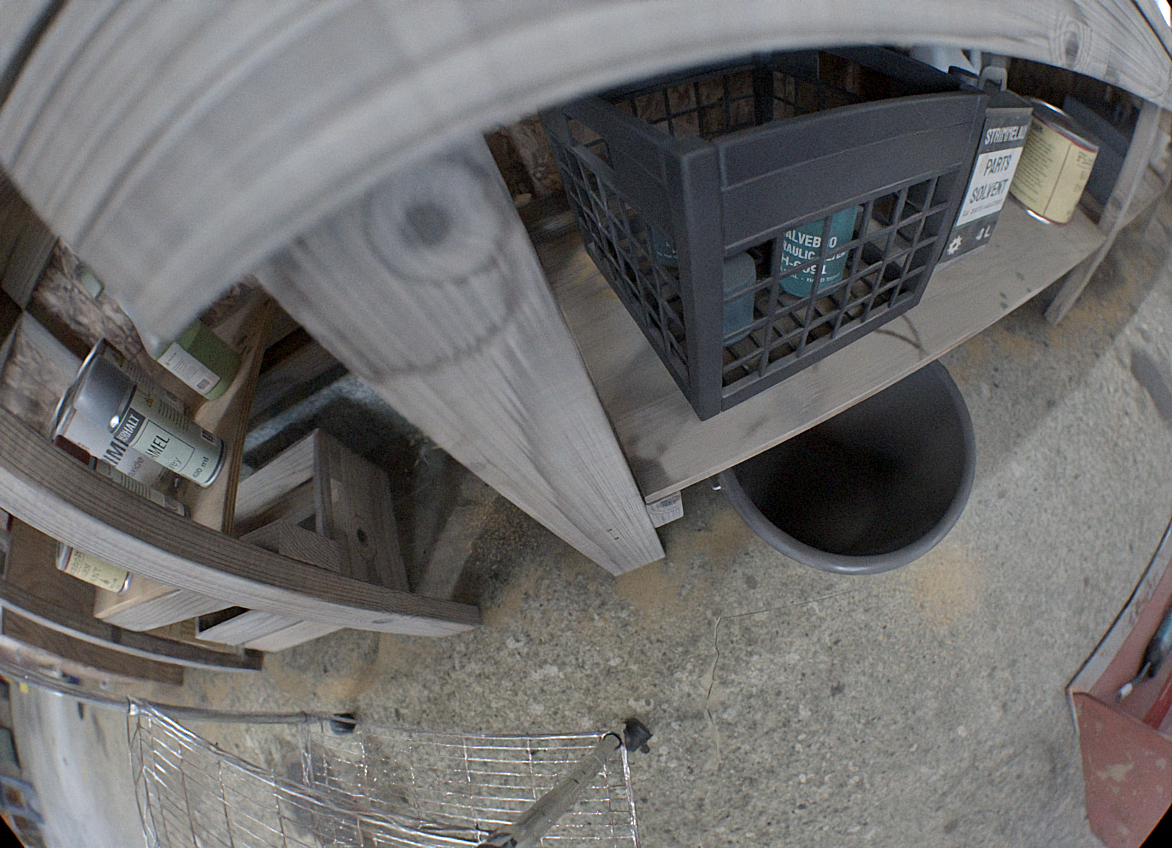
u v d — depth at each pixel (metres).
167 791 0.483
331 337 0.141
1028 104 0.221
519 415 0.217
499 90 0.066
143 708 0.219
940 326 0.383
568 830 0.433
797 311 0.448
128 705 0.217
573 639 0.603
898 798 0.321
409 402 0.183
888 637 0.466
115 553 0.176
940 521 0.337
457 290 0.145
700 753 0.463
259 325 0.524
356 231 0.113
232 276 0.074
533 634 0.621
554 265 0.598
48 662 0.369
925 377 0.439
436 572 0.719
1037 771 0.213
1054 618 0.347
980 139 0.253
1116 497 0.365
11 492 0.089
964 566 0.470
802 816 0.361
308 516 0.854
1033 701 0.296
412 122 0.066
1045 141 0.304
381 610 0.428
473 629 0.647
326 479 0.638
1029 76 0.539
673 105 0.611
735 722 0.475
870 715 0.415
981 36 0.059
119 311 0.490
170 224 0.057
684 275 0.262
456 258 0.135
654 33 0.063
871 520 0.549
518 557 0.697
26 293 0.290
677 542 0.642
